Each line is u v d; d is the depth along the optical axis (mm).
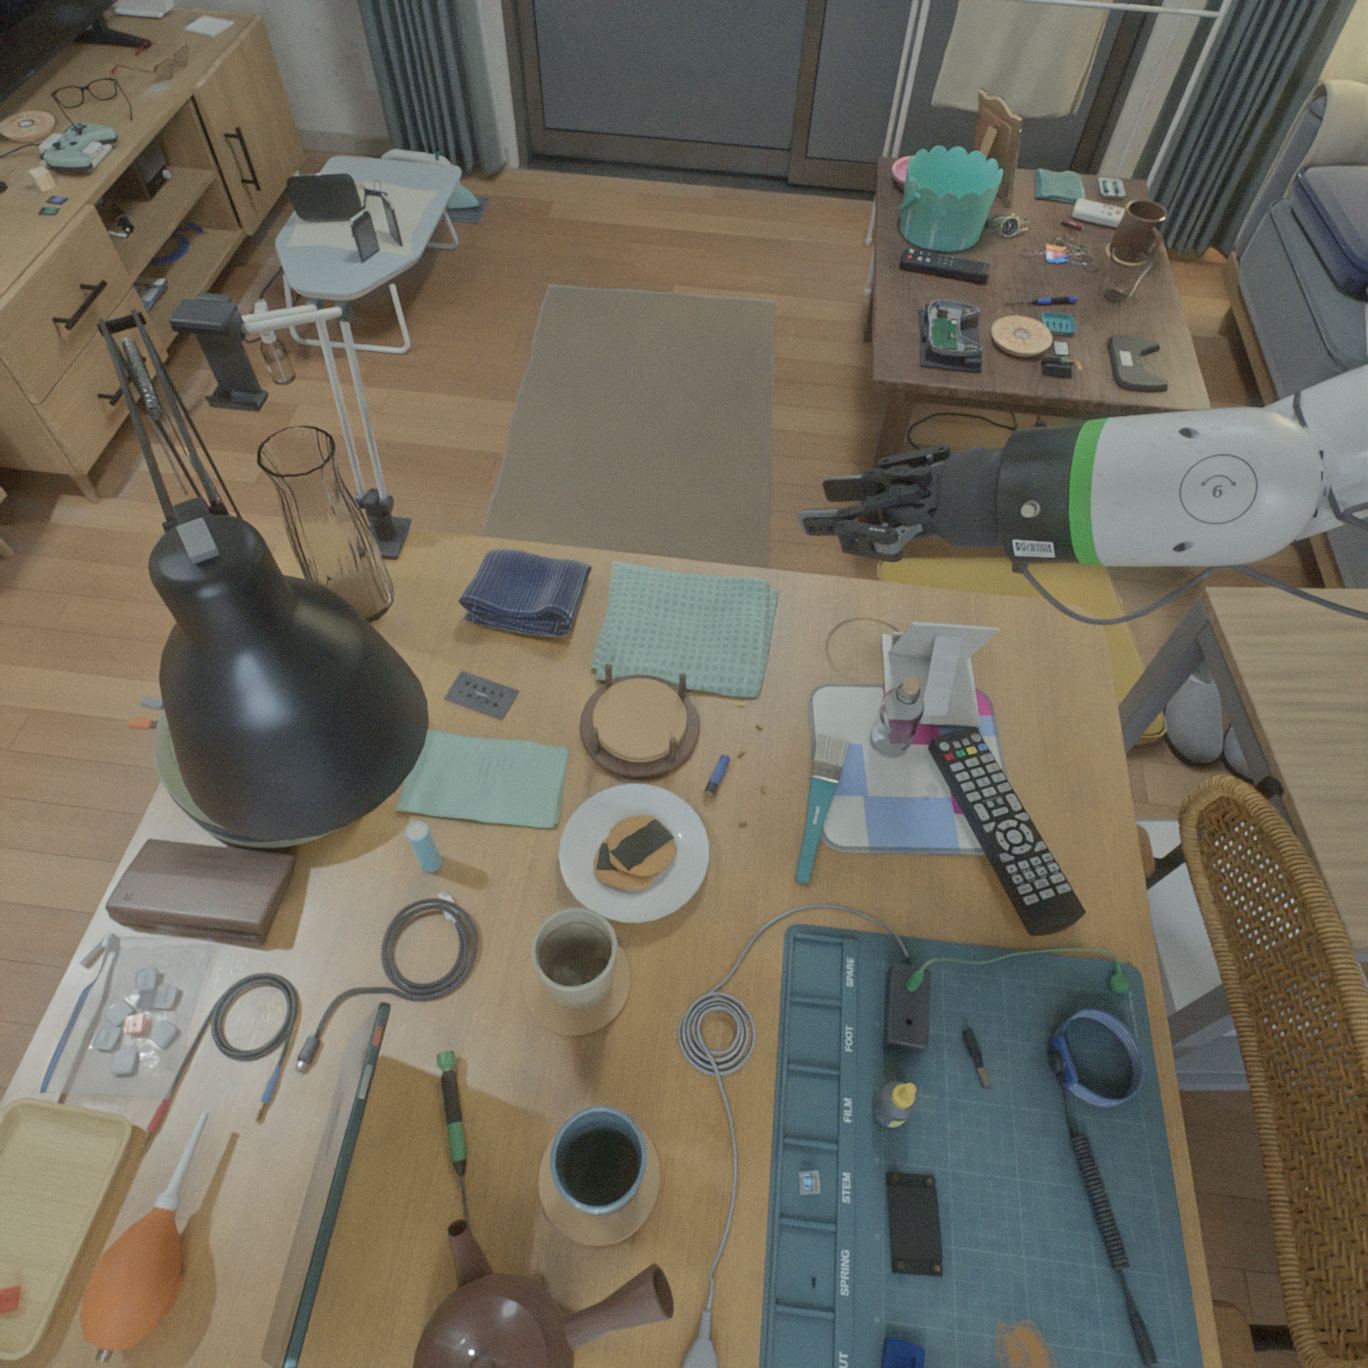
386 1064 739
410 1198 688
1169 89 2336
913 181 1855
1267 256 2139
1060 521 658
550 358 2356
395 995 769
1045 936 811
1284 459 574
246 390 719
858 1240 678
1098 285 1880
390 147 2877
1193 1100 1420
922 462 798
